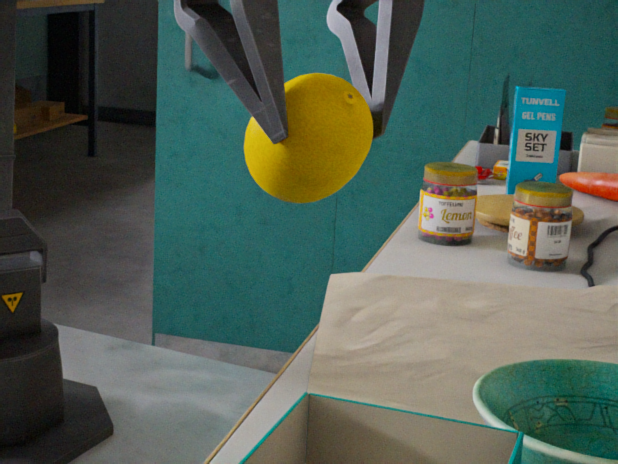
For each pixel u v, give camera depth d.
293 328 2.829
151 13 7.302
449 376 0.867
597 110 2.516
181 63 2.750
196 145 2.787
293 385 0.836
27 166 5.957
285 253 2.789
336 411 0.621
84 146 6.614
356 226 2.725
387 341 0.938
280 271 2.804
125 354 1.114
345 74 2.648
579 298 1.085
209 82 2.742
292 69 2.679
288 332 2.835
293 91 0.479
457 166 1.276
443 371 0.877
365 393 0.825
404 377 0.860
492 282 1.131
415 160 2.650
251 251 2.812
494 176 1.629
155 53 7.357
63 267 4.187
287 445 0.600
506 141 1.769
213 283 2.859
